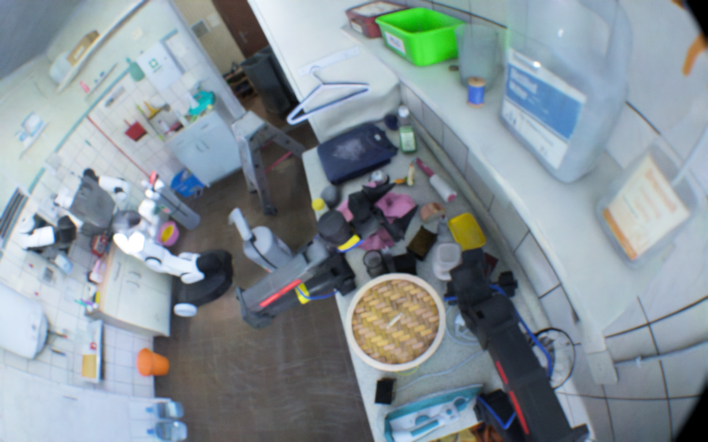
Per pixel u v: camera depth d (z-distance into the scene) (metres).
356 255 0.833
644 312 0.160
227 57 3.571
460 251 0.554
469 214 0.756
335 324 1.570
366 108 1.102
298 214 2.189
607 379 0.218
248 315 0.553
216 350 1.698
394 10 0.523
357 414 1.197
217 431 1.298
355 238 0.557
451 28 0.355
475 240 0.717
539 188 0.226
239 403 1.407
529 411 0.178
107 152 2.084
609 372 0.217
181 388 1.569
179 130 2.257
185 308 1.813
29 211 1.010
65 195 0.962
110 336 1.468
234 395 1.451
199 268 1.783
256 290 0.579
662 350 0.103
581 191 0.201
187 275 1.773
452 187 0.851
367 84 0.975
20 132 0.897
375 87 1.023
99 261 1.538
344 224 0.514
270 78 2.710
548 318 0.472
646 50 0.080
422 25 0.498
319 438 1.156
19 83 0.824
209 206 2.698
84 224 1.029
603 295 0.141
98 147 1.952
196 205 2.807
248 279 1.982
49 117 1.270
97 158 1.919
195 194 2.911
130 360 1.547
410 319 0.577
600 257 0.159
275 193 2.434
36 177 1.118
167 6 1.462
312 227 2.064
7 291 0.545
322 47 0.835
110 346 1.417
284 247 1.490
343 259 0.705
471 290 0.370
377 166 0.997
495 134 0.285
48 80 1.201
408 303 0.601
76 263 1.400
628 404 0.142
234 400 1.429
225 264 1.937
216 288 1.838
